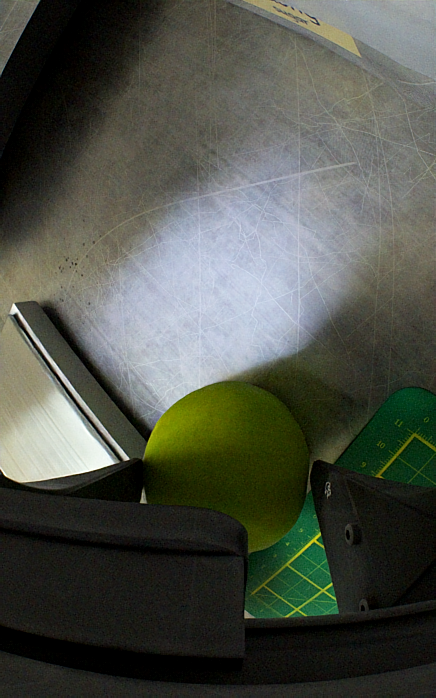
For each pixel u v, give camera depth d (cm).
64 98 20.3
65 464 21.6
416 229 13.0
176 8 15.7
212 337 18.1
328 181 14.3
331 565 10.9
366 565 8.2
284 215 15.4
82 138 20.1
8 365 22.8
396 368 14.3
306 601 17.9
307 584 17.7
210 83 15.8
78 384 20.9
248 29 14.3
